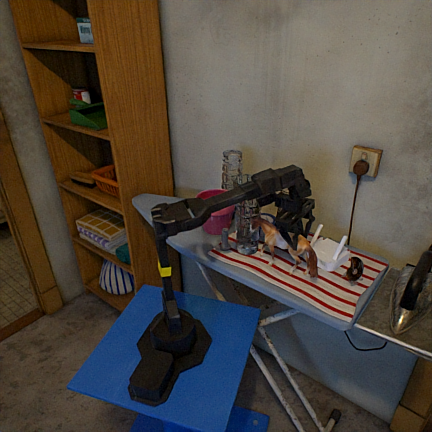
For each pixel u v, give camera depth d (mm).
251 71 1241
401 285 928
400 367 1349
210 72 1352
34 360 1812
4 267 2497
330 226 1293
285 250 1140
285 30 1110
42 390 1665
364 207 1181
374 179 1123
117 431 1493
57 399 1624
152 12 1343
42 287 1992
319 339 1558
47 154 1800
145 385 873
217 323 1115
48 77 1647
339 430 1479
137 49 1341
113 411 1569
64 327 2001
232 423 1501
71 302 2177
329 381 1626
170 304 933
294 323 1617
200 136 1517
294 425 1500
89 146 1923
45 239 1937
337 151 1162
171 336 969
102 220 1934
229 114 1375
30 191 1790
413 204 1079
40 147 1761
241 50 1233
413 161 1030
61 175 1848
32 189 1795
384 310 920
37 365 1785
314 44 1072
